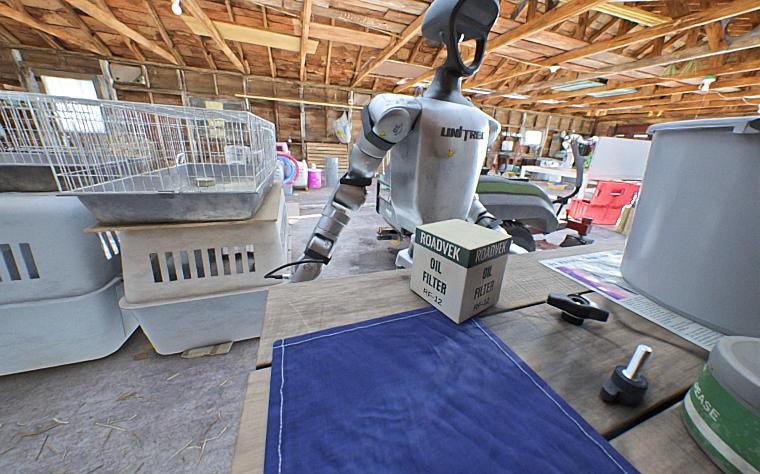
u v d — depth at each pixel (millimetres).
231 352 1170
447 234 287
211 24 3120
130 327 1203
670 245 314
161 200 842
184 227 986
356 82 5513
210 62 4945
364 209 3953
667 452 168
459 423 177
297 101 5562
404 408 185
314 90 5852
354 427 171
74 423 858
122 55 4676
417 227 310
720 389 164
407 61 5696
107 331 1073
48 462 756
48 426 845
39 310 935
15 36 4144
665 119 7534
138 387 988
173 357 1127
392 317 280
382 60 3892
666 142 321
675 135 308
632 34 2795
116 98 4820
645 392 196
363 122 453
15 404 905
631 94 5511
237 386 1014
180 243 989
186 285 1029
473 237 281
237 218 952
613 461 160
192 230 995
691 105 6218
